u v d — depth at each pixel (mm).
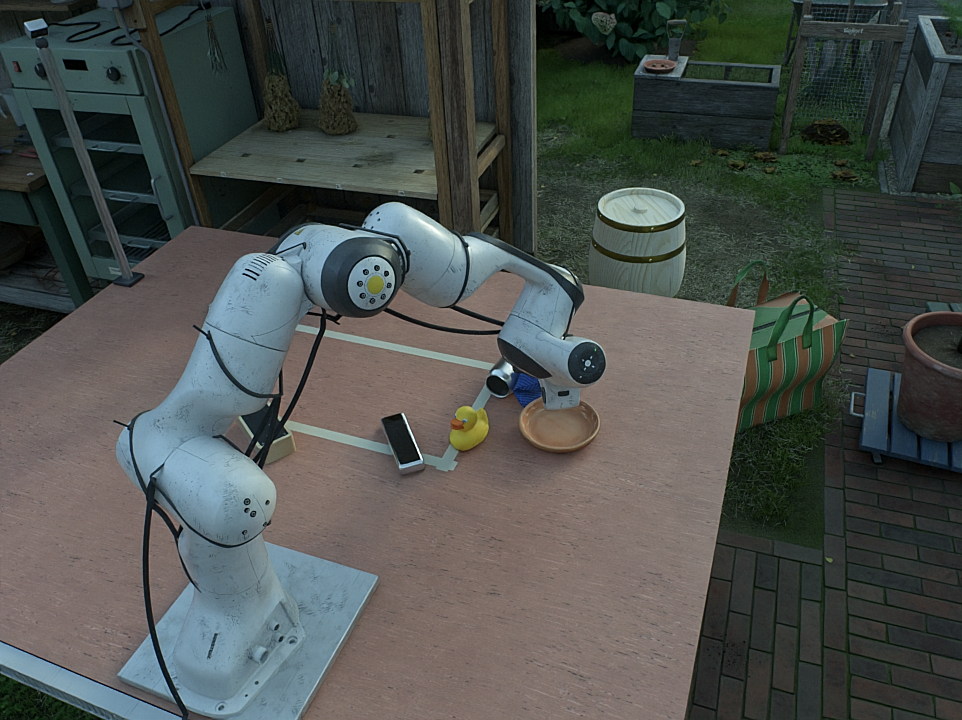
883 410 2606
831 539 2326
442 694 1106
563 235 3922
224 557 1010
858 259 3605
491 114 2537
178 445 959
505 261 1172
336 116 2476
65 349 1856
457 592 1245
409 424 1575
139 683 1123
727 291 3427
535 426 1538
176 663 1086
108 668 1164
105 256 2913
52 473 1513
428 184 2183
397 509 1393
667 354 1716
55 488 1479
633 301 1892
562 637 1170
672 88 4603
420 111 2617
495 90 2437
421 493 1422
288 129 2588
